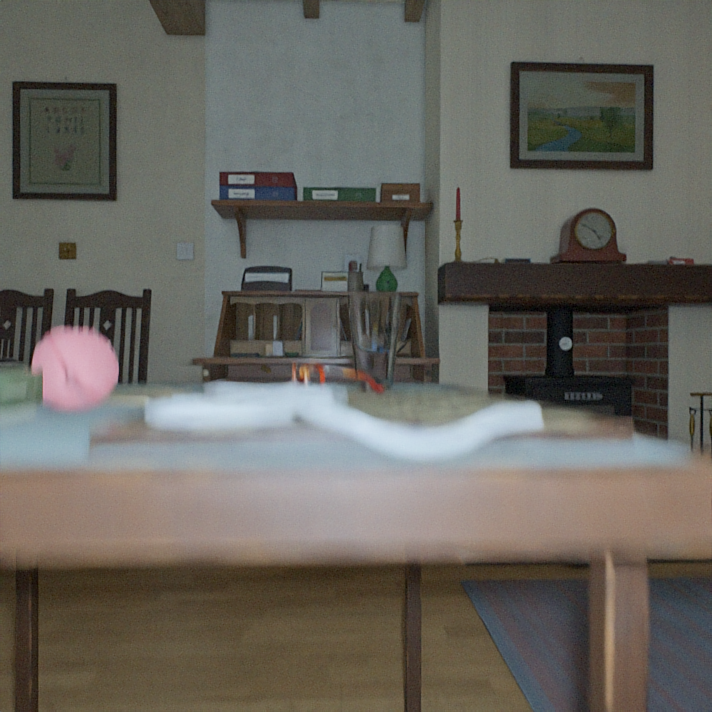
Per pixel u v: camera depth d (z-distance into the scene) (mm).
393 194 2779
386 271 2811
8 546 284
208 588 1875
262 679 1353
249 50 2963
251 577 1967
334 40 2980
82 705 1252
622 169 2598
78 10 2929
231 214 2863
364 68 2987
